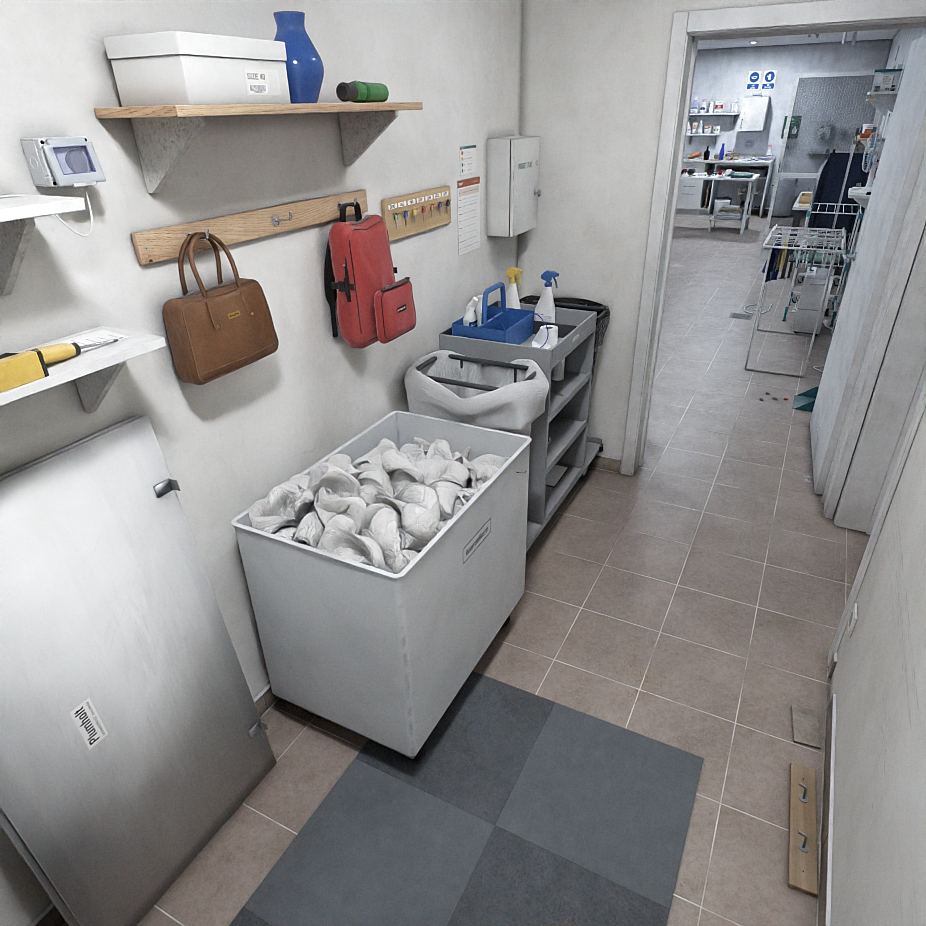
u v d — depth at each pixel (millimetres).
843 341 3441
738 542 3069
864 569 2162
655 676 2365
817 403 3979
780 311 6379
